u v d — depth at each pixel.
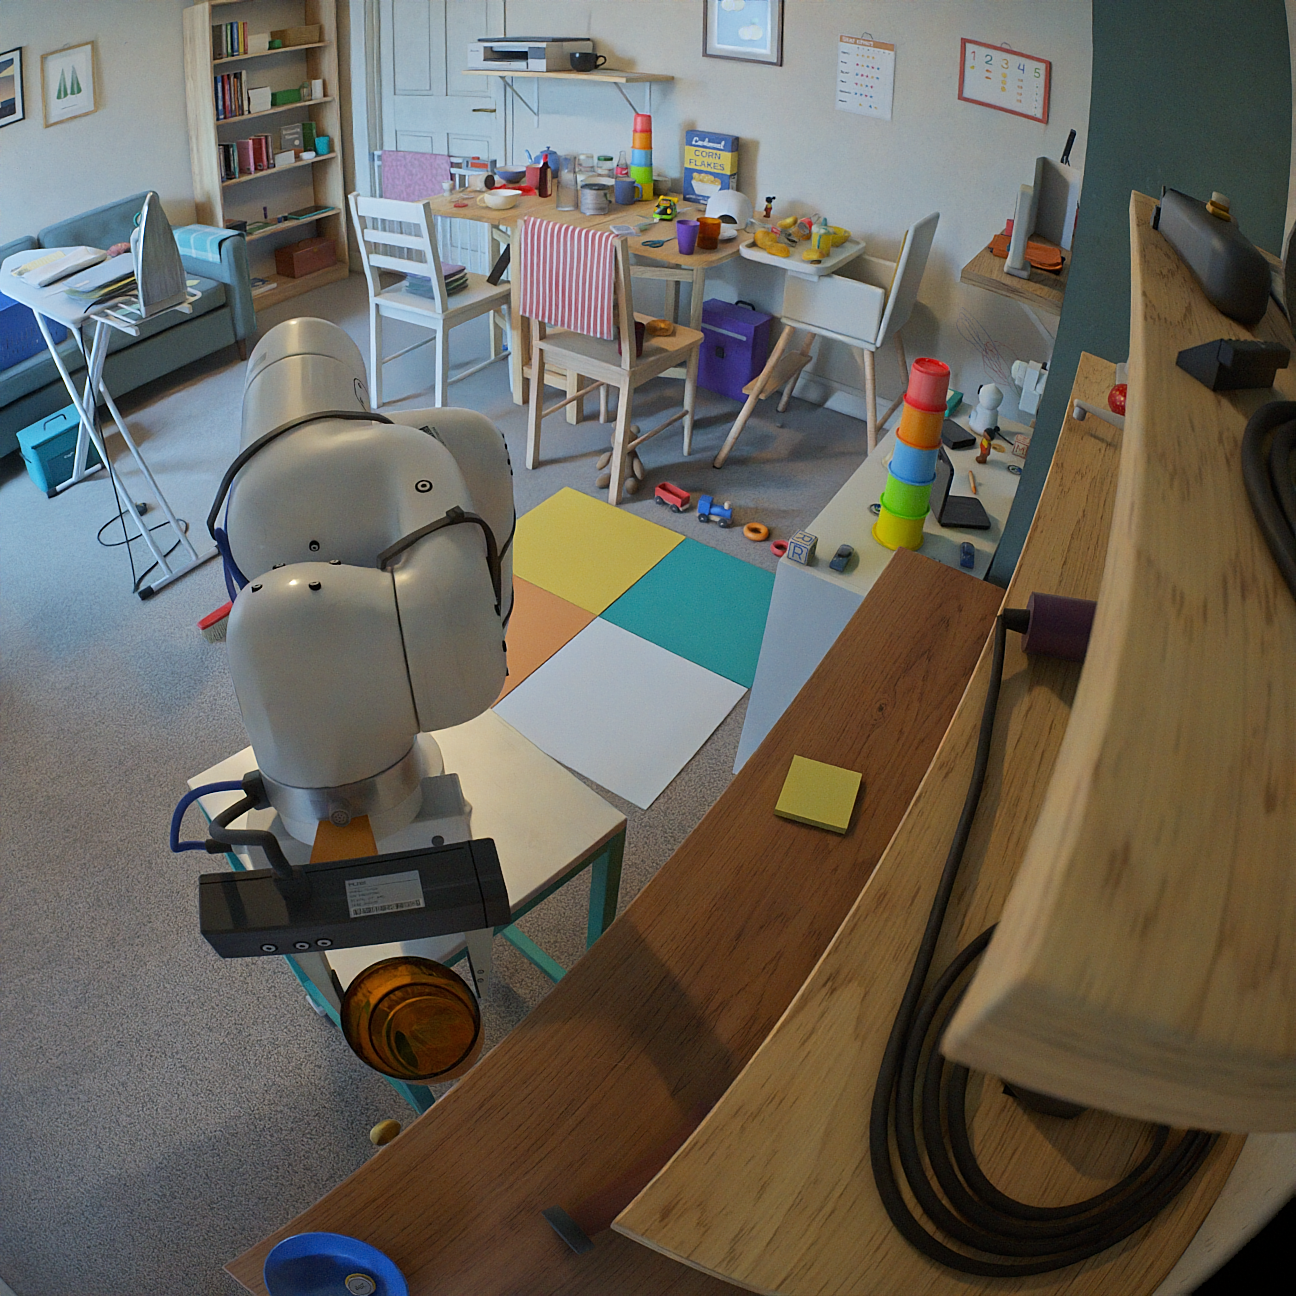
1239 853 0.060
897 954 0.261
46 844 1.532
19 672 1.982
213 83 3.372
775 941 0.662
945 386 1.277
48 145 3.046
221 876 0.297
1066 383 0.929
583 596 2.310
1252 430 0.132
